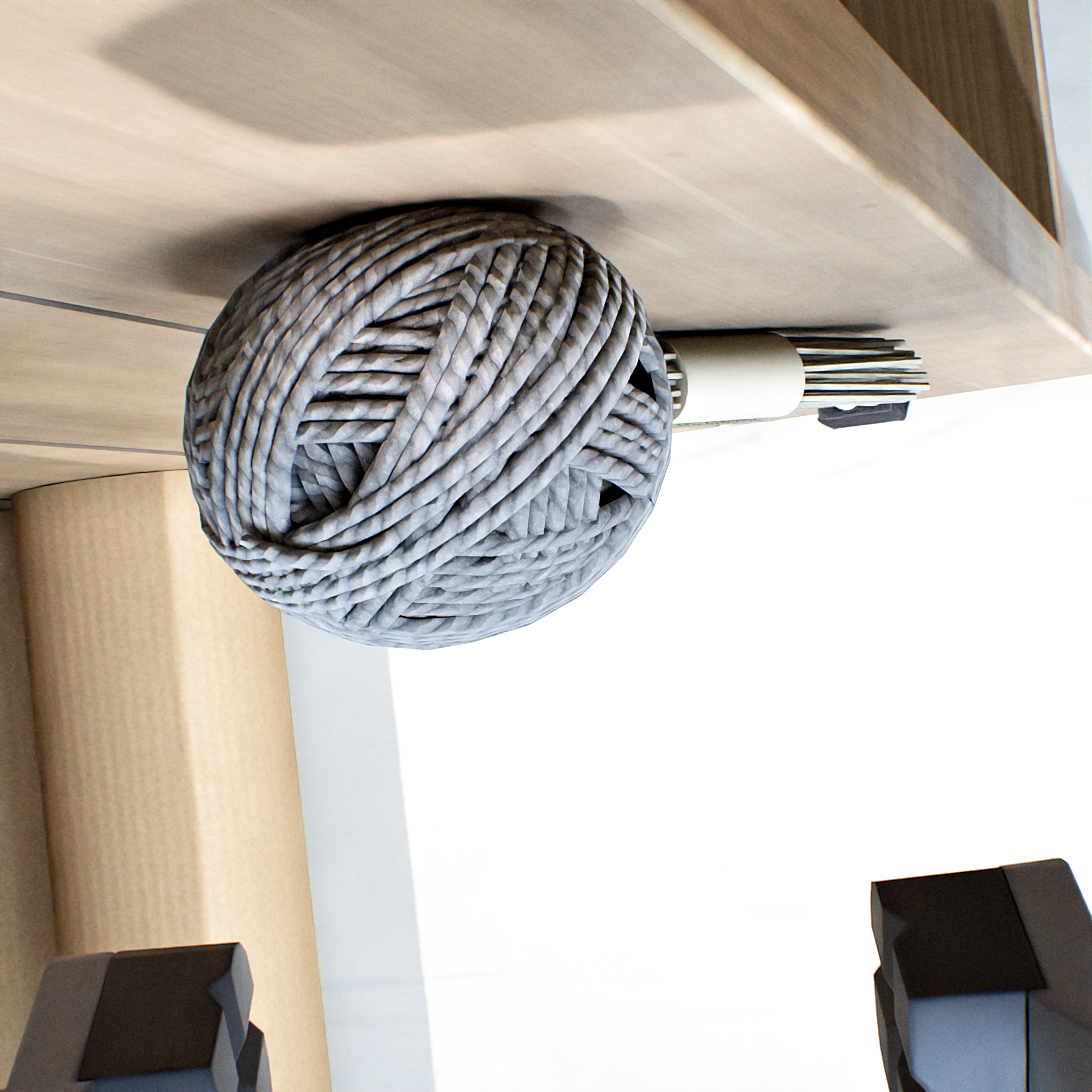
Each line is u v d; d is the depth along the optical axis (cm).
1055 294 62.6
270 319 33.6
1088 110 82.8
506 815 92.0
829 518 86.7
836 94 34.3
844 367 56.3
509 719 92.0
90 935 77.4
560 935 91.2
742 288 48.4
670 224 39.4
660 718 89.4
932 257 47.0
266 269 35.4
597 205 36.7
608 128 31.0
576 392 33.3
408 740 93.7
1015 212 55.6
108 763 76.9
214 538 35.8
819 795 86.9
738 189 36.8
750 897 88.1
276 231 35.8
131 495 77.1
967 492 84.6
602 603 90.3
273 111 27.9
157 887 76.6
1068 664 83.2
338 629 35.6
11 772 86.0
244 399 33.5
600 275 34.7
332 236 34.9
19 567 80.1
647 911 89.7
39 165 29.4
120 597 77.0
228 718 77.9
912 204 40.9
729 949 88.4
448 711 93.0
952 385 79.0
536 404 32.7
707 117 31.1
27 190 30.8
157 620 77.0
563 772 91.1
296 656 95.7
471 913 92.7
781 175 36.0
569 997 91.0
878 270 48.1
